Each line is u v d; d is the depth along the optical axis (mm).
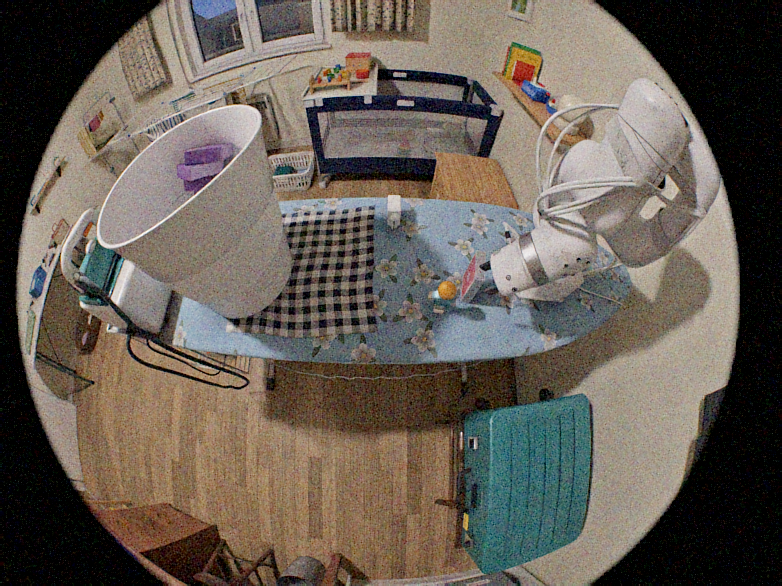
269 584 689
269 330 468
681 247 321
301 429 1170
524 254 308
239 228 293
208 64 1251
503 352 451
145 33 546
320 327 472
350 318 480
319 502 997
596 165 181
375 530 930
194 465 1018
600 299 496
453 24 1102
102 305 332
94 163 1246
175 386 1220
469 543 475
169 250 229
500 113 1228
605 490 442
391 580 760
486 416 608
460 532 592
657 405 362
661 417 331
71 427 808
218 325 471
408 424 1189
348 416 1207
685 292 314
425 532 918
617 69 329
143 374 1229
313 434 1161
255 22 1024
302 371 1303
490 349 453
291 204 608
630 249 262
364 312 485
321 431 1169
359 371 1309
